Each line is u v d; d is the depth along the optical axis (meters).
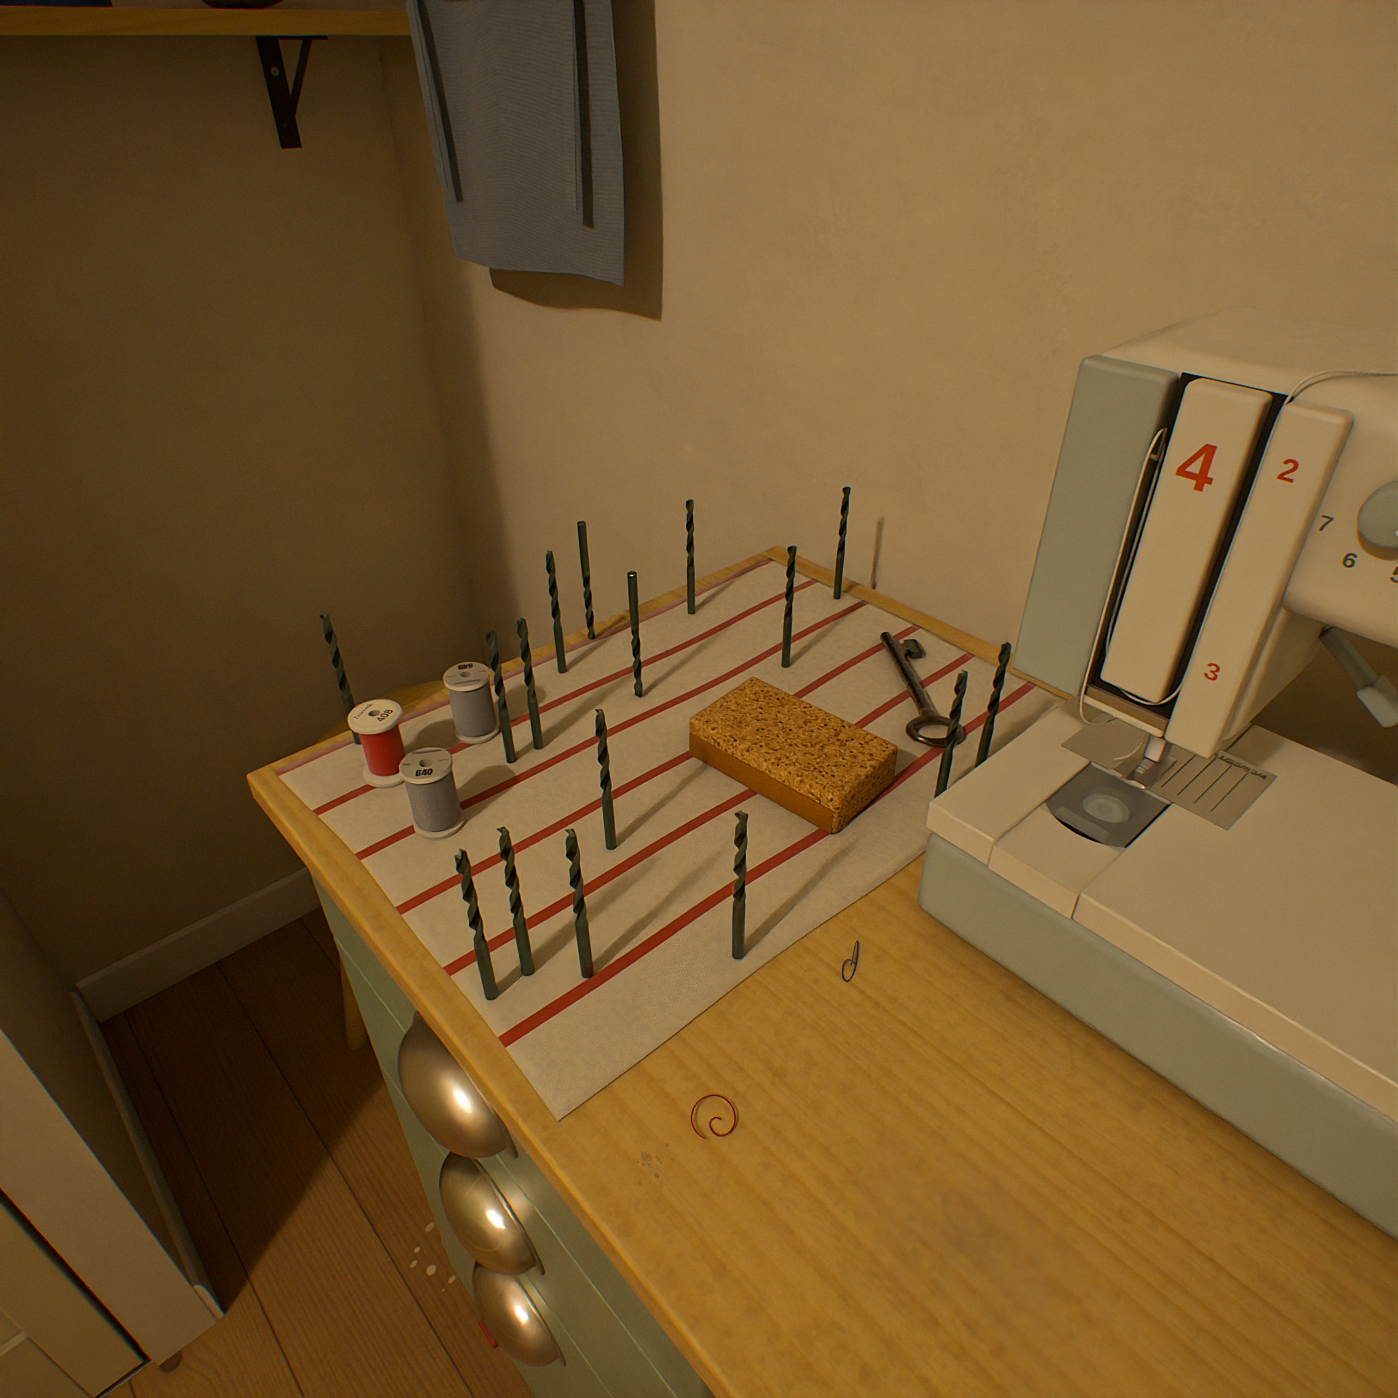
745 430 0.826
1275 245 0.479
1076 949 0.390
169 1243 0.951
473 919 0.397
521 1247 0.531
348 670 1.329
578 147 0.757
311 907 1.459
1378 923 0.363
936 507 0.704
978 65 0.553
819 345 0.726
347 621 1.294
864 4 0.590
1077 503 0.344
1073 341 0.576
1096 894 0.376
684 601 0.727
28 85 0.844
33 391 0.943
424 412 1.238
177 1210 1.073
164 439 1.042
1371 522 0.276
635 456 0.964
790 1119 0.380
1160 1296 0.327
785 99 0.661
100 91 0.879
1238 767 0.440
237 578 1.165
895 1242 0.341
